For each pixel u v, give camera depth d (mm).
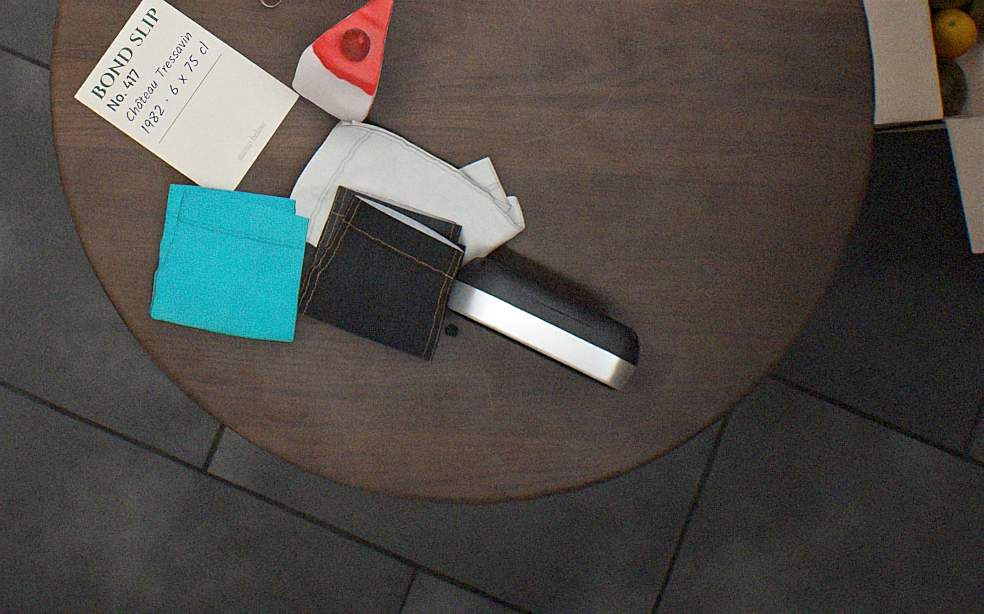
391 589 2257
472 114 1405
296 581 2257
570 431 1373
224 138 1400
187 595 2255
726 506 2271
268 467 2276
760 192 1398
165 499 2270
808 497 2273
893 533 2268
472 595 2256
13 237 2312
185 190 1383
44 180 2322
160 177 1398
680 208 1396
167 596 2254
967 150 2006
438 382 1378
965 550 2265
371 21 1350
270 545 2263
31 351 2294
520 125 1404
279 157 1400
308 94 1391
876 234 2317
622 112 1406
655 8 1417
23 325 2298
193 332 1382
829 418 2286
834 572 2261
